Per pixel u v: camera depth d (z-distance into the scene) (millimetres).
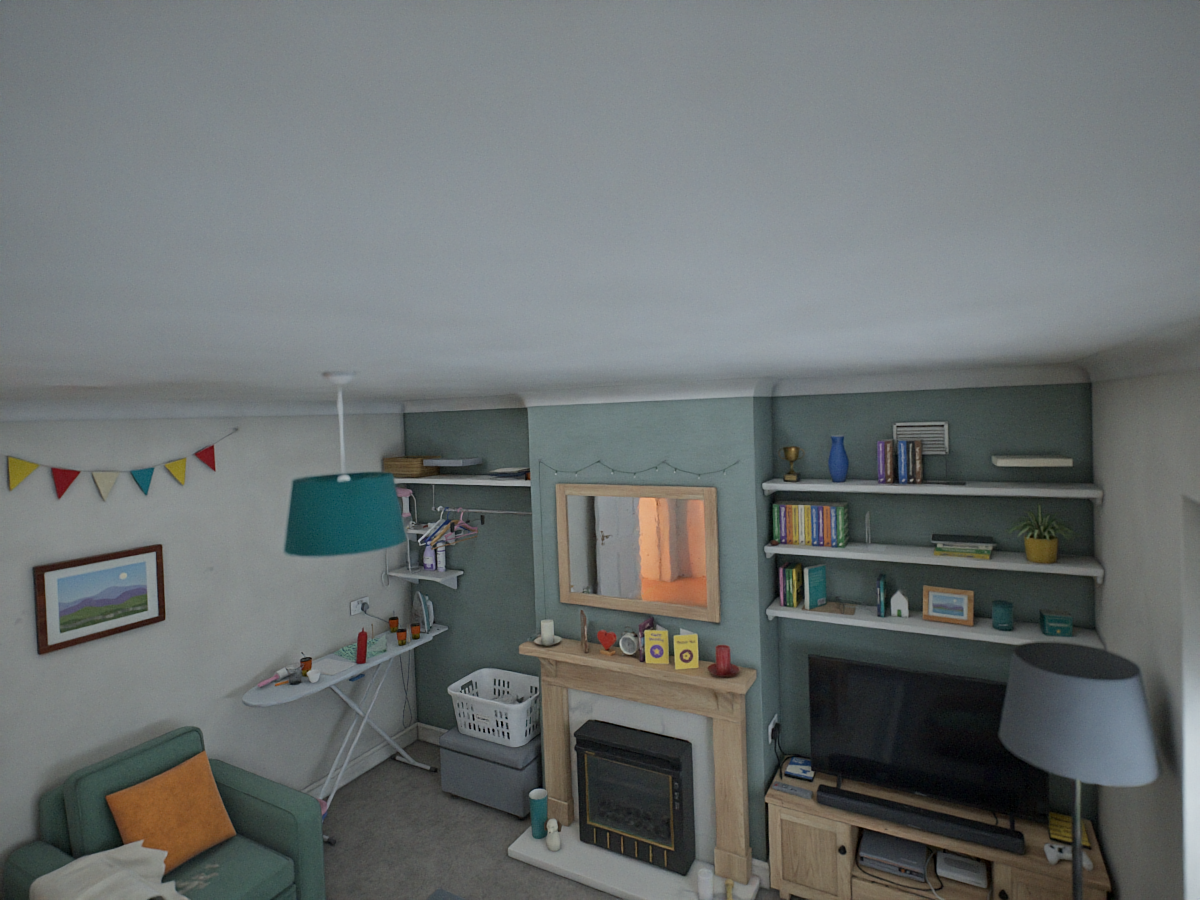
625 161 359
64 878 2414
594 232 497
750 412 3046
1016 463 2654
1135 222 525
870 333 1285
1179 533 1647
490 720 3780
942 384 2957
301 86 266
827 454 3222
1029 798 2691
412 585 4646
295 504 1696
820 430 3234
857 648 3194
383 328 970
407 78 263
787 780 3122
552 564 3628
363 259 554
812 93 288
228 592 3495
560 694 3537
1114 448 2321
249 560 3602
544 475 3628
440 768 4266
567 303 810
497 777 3705
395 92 274
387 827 3667
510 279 656
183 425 3308
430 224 461
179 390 2349
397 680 4526
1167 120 331
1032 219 505
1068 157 377
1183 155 381
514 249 539
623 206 437
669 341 1297
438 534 3928
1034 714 1804
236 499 3543
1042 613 2694
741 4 223
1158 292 896
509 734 3724
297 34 231
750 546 3074
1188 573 1630
